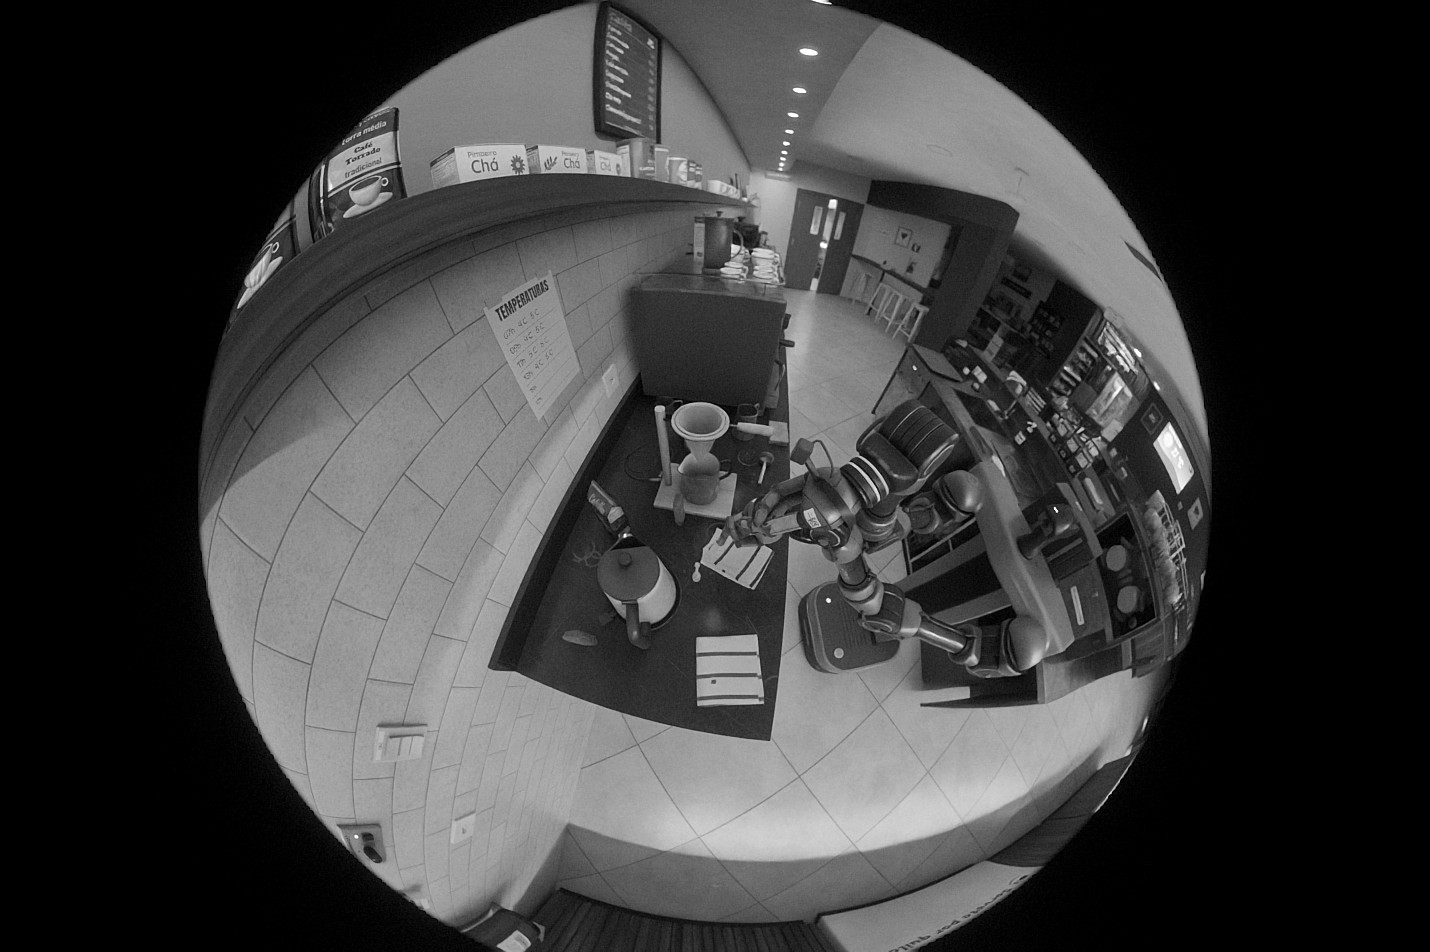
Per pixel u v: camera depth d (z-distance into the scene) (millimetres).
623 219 625
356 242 53
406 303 206
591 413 790
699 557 727
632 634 433
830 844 709
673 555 728
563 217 413
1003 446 1108
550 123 227
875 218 3743
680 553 732
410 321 223
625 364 943
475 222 134
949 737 974
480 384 381
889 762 958
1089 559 289
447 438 340
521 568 575
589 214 483
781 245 4476
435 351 279
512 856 338
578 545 732
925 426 244
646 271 894
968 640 463
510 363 434
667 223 928
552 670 539
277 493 91
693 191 599
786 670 1304
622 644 590
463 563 402
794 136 1343
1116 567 323
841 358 3298
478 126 124
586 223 489
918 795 798
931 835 596
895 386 2015
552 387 578
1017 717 916
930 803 744
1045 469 955
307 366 105
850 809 826
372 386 200
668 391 1000
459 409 351
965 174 1096
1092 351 2273
